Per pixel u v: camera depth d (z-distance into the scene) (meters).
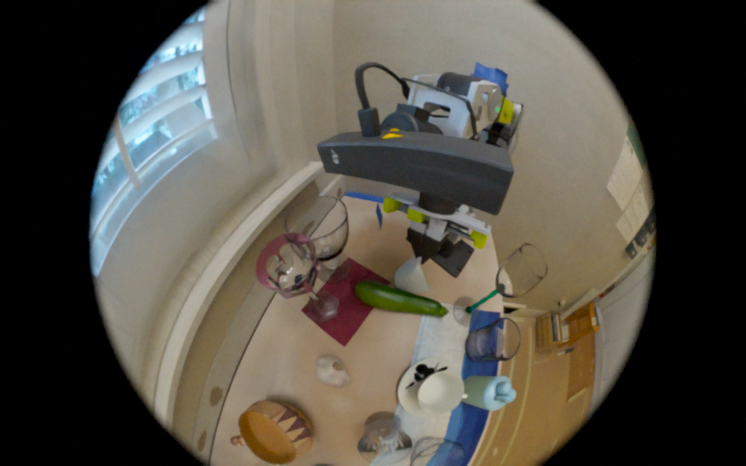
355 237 0.450
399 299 0.290
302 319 0.294
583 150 0.135
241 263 0.225
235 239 0.190
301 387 0.195
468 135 0.113
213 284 0.143
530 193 0.346
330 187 0.487
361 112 0.076
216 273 0.151
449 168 0.061
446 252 0.379
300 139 0.288
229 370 0.165
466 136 0.112
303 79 0.223
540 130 0.207
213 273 0.148
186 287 0.113
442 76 0.110
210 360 0.128
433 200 0.186
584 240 0.289
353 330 0.286
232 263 0.177
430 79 0.120
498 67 0.154
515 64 0.120
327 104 0.340
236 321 0.211
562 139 0.174
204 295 0.127
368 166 0.090
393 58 0.235
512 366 0.632
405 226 0.482
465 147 0.058
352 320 0.300
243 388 0.158
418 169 0.072
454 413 0.151
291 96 0.210
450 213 0.191
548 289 0.588
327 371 0.193
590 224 0.235
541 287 0.603
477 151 0.054
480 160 0.050
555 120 0.156
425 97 0.123
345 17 0.143
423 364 0.224
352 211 0.525
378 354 0.254
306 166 0.340
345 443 0.118
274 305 0.307
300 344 0.257
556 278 0.505
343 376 0.192
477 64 0.175
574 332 0.553
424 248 0.226
